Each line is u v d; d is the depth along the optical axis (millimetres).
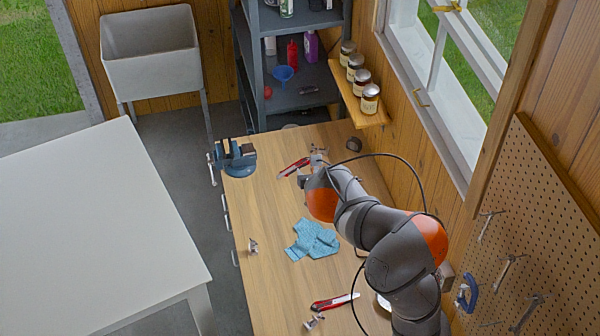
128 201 2647
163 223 2567
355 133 2903
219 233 3620
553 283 1400
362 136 2890
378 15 2380
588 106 1198
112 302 2322
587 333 1301
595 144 1198
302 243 2458
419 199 2291
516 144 1450
